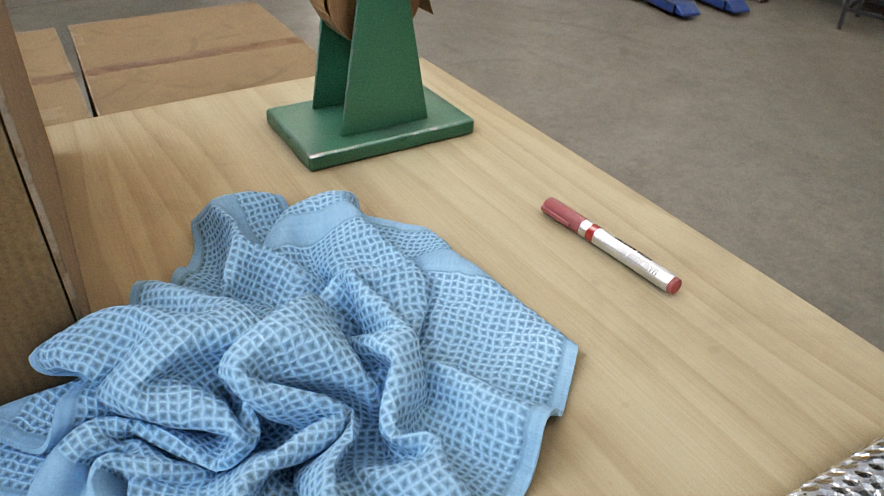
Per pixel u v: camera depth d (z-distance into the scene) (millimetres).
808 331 477
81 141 686
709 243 566
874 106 2897
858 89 3062
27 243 344
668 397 422
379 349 378
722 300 503
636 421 405
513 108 2720
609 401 418
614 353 453
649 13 3955
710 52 3403
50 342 363
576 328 473
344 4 614
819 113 2802
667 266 537
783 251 1939
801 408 416
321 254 507
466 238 561
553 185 639
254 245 466
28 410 374
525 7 3956
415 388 374
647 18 3865
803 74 3194
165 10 3721
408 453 359
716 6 4033
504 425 370
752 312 493
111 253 528
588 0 4141
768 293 512
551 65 3150
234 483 308
